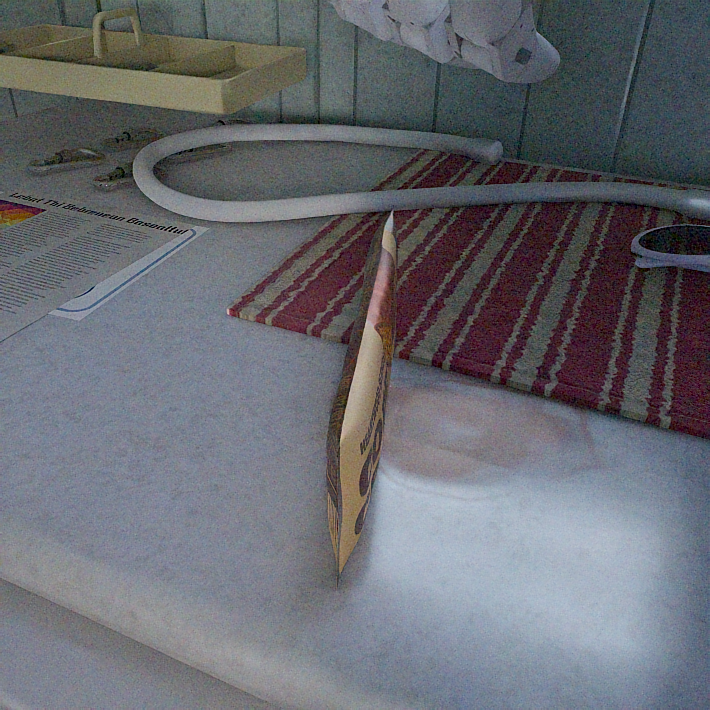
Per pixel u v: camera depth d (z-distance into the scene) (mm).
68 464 280
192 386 327
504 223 495
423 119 753
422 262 437
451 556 244
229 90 510
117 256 443
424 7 149
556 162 717
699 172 668
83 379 330
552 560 244
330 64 765
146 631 229
